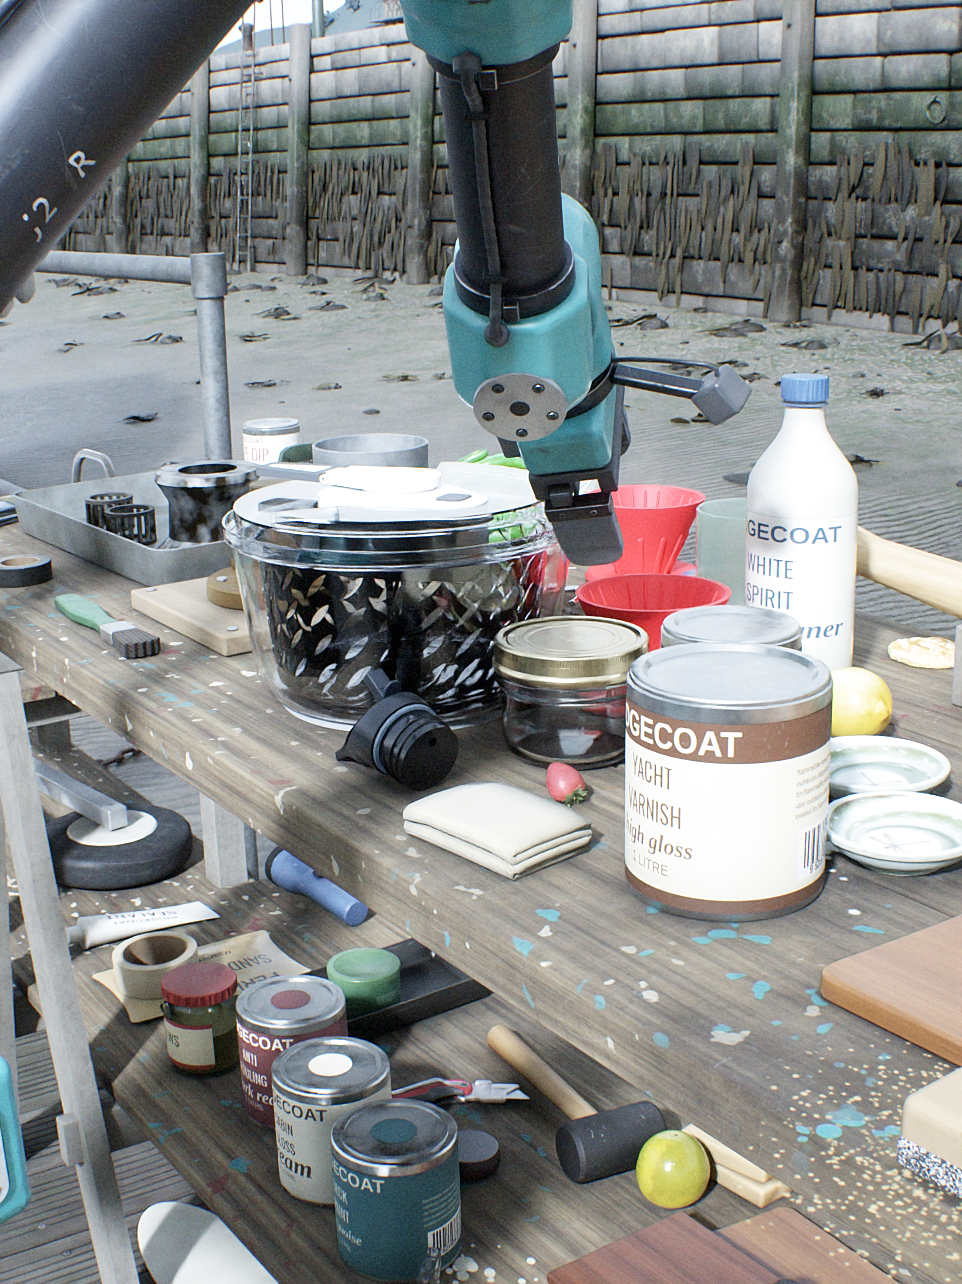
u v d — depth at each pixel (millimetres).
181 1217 1910
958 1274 620
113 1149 1733
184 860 2581
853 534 1182
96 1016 1871
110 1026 1849
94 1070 1775
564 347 863
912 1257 641
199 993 1713
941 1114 630
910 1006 748
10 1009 1926
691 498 1575
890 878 917
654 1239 1386
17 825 1677
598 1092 1699
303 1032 1605
